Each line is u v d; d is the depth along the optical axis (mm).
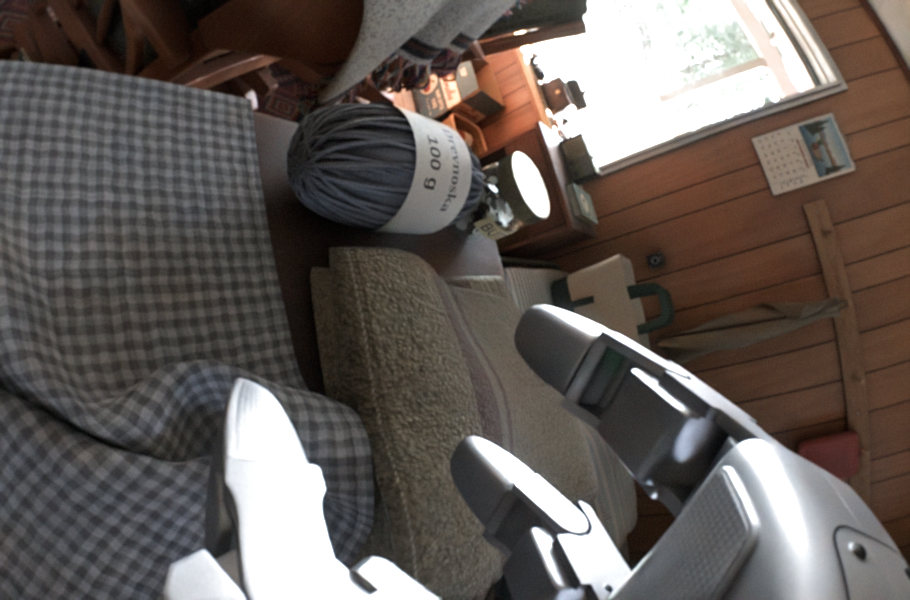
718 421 75
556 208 1306
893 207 921
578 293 1314
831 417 1095
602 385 117
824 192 1085
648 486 83
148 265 151
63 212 120
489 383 250
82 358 119
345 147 188
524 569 102
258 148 217
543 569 95
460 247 368
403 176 214
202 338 168
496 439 231
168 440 130
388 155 205
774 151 1172
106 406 113
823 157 1062
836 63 969
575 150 1398
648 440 82
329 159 190
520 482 124
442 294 250
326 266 241
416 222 247
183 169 174
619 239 1572
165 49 380
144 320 145
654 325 1156
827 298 1108
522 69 1750
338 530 187
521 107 1790
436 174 229
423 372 202
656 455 79
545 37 1124
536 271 1339
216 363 142
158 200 160
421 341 208
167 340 153
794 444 1179
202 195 181
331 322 209
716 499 52
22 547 74
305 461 60
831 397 1098
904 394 912
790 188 1153
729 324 1268
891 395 947
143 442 116
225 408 60
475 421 213
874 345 997
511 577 105
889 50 807
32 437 84
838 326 1071
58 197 118
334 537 186
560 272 1533
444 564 169
